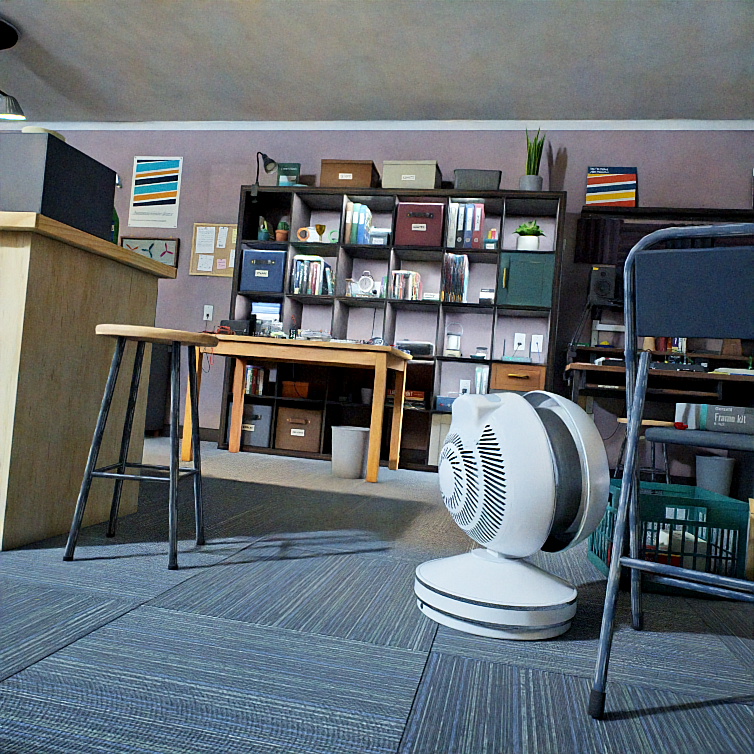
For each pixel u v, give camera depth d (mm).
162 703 967
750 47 3405
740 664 1315
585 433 1402
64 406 1852
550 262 4066
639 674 1222
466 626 1358
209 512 2356
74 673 1038
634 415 1177
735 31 3276
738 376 3558
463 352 4578
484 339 4552
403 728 953
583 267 4436
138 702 964
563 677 1180
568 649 1318
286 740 895
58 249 1778
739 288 1080
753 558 1914
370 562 1857
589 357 4405
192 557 1755
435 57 3772
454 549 2102
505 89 4087
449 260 4221
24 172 1658
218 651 1167
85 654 1109
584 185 4456
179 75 4270
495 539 1416
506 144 4575
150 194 5122
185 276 5035
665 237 1113
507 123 4548
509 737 953
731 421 1233
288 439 4375
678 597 1763
